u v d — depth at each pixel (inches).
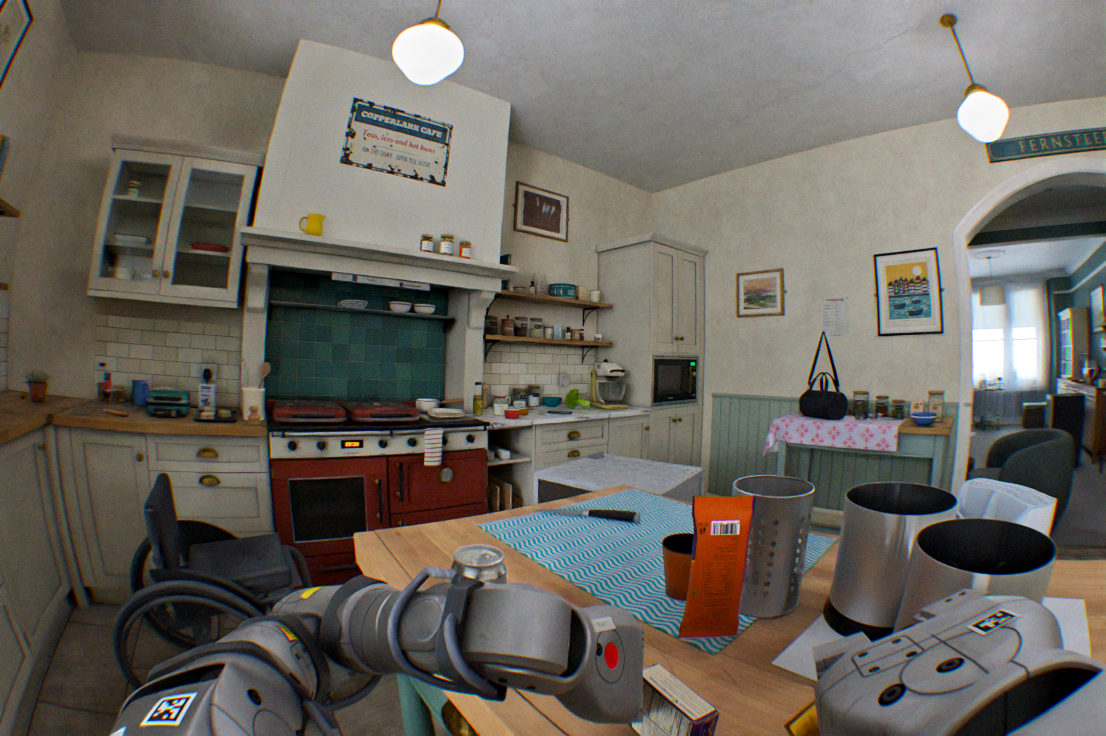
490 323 114.16
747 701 12.96
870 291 104.12
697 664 16.04
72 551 34.70
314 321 90.43
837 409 93.84
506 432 108.96
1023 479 68.16
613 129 119.33
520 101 105.34
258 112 80.45
